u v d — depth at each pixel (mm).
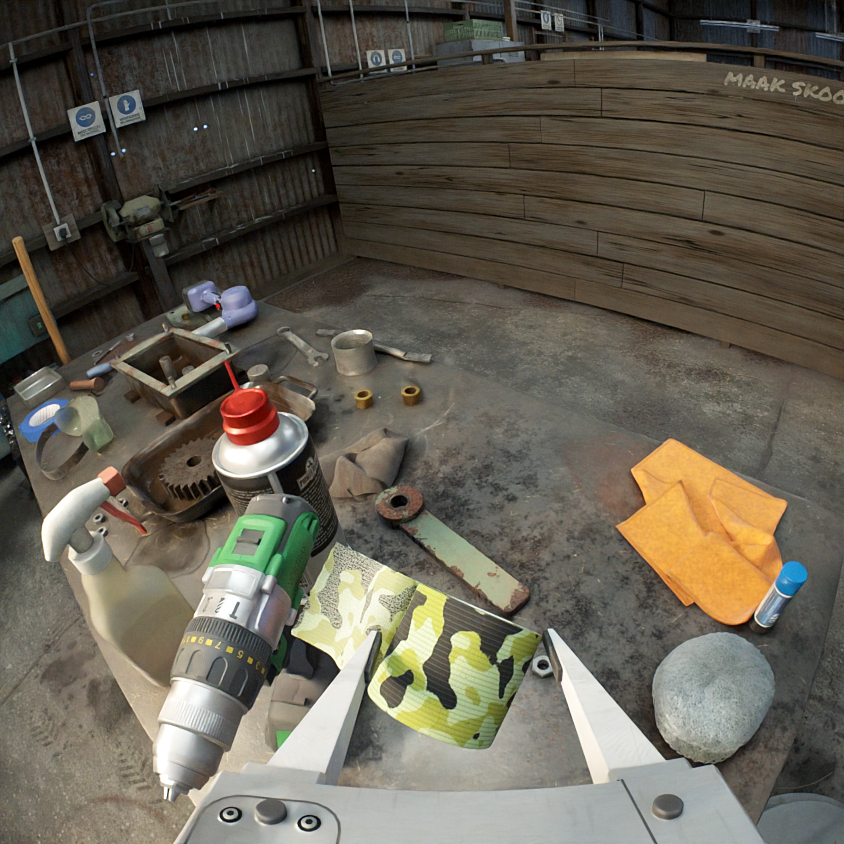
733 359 2290
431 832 70
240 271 3603
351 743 391
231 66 2888
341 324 3090
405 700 163
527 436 711
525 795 79
